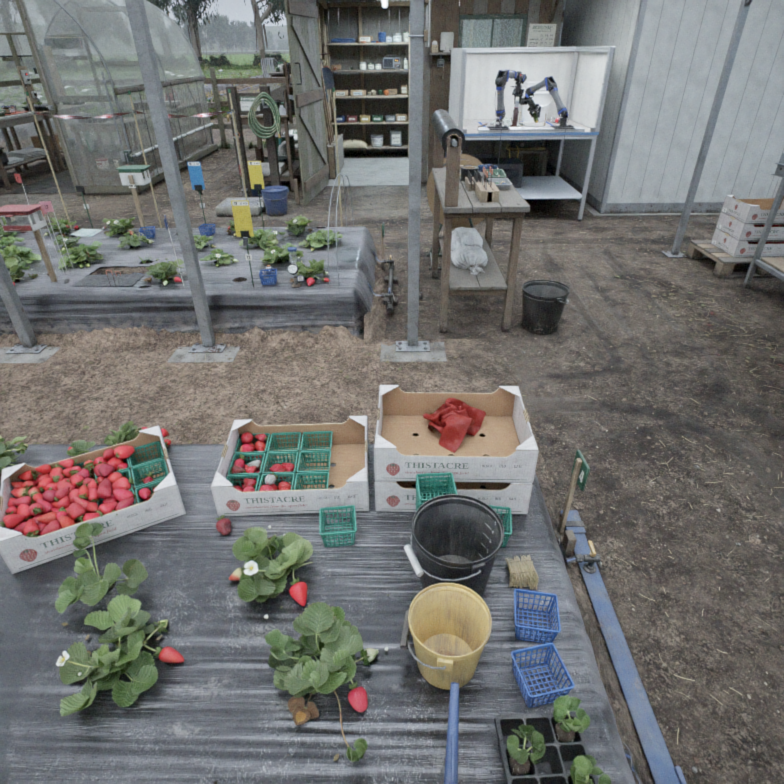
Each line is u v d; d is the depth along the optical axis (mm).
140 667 1210
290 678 1130
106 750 1092
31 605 1380
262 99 5451
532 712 1144
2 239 3846
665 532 1948
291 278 3275
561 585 1413
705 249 4210
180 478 1780
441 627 1282
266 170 6601
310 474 1694
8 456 1834
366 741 1052
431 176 4165
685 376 2859
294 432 1872
